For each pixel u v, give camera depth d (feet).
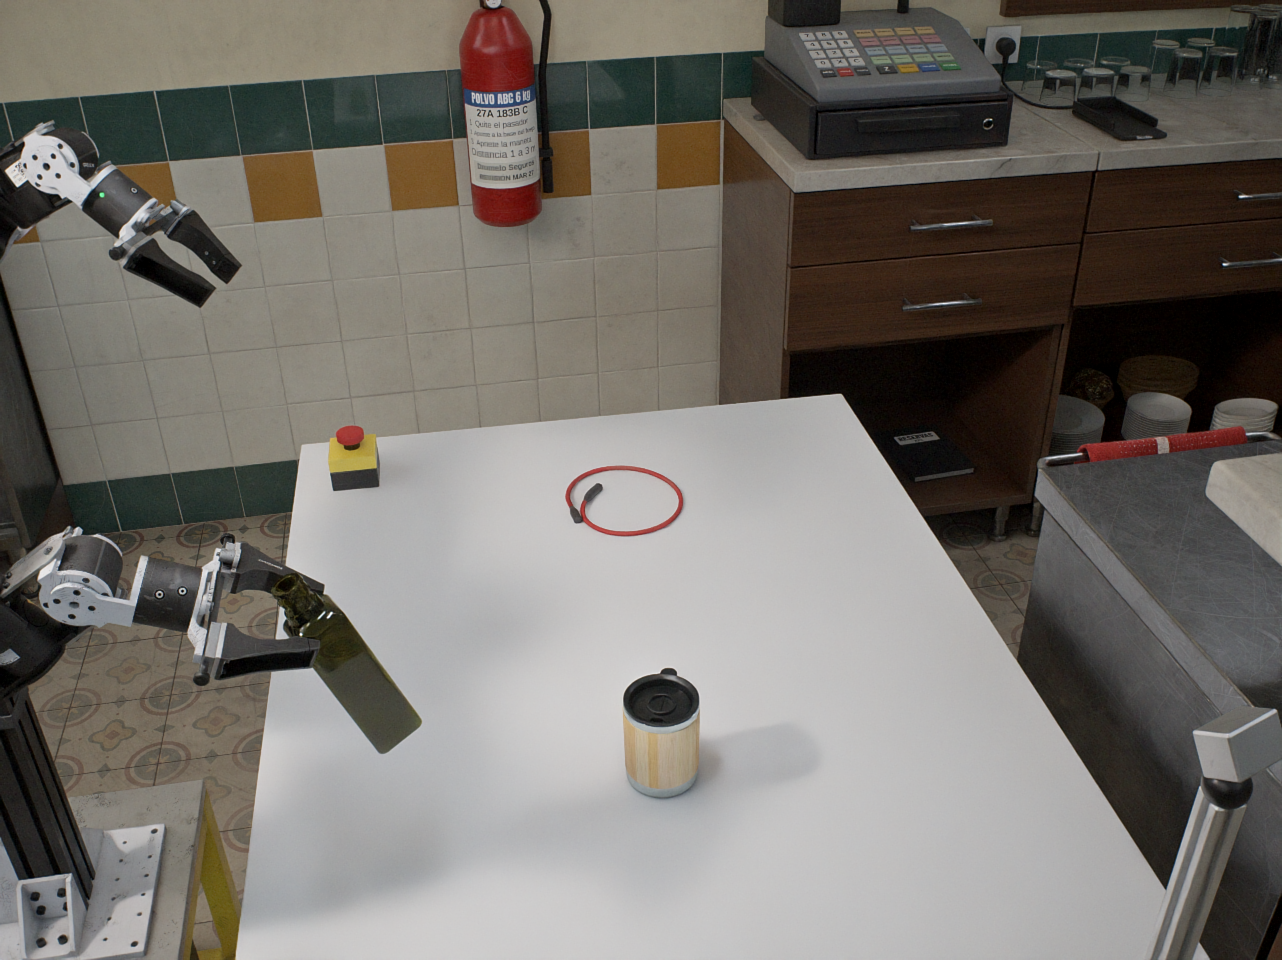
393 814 4.197
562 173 9.082
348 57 8.387
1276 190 8.237
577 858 4.022
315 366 9.494
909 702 4.633
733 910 3.834
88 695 8.226
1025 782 4.271
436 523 5.724
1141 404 9.844
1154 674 4.171
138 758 7.713
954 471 9.500
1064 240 8.130
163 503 9.847
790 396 10.369
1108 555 4.387
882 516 5.712
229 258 4.291
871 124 7.527
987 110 7.711
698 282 9.742
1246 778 2.173
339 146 8.675
